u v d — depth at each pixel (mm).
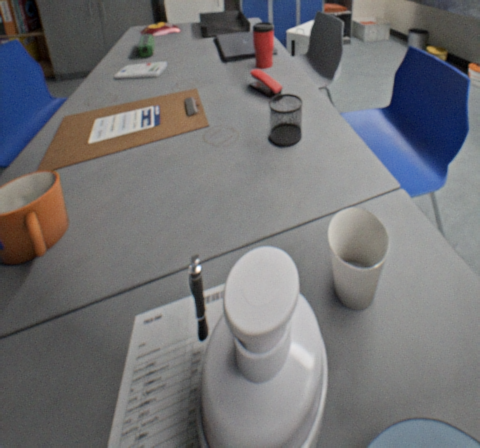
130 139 661
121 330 334
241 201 509
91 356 313
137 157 610
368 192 534
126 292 372
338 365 310
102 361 309
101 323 340
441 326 344
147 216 477
